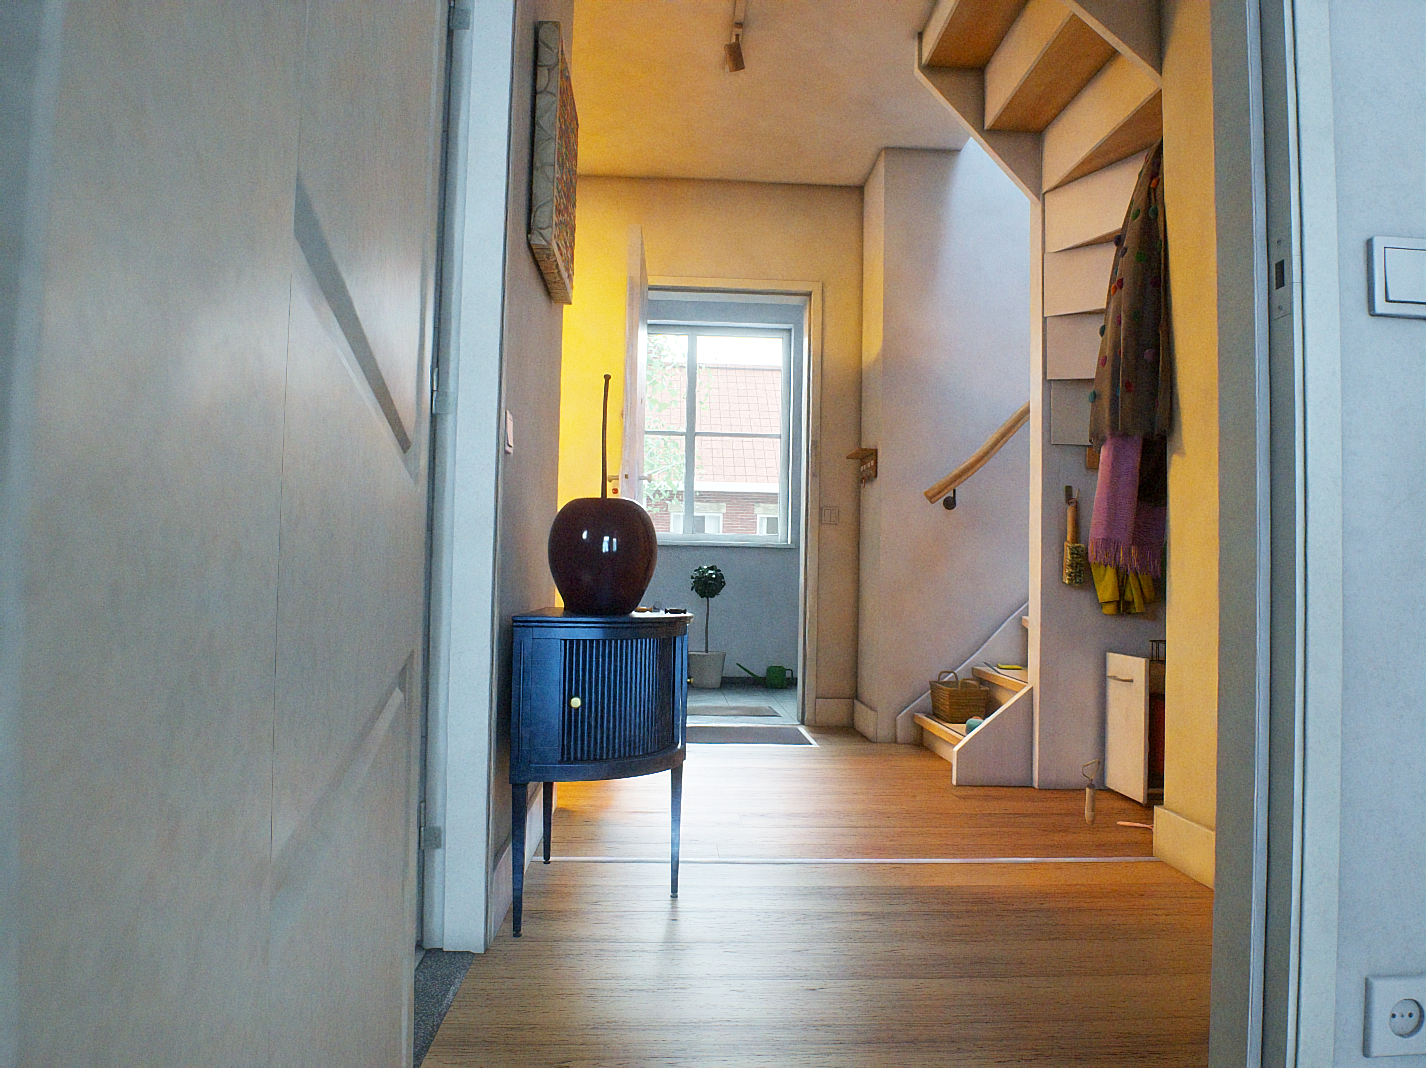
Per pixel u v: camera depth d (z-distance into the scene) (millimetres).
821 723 5049
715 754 4197
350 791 425
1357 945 985
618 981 1810
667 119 4454
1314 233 994
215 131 140
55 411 89
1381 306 1001
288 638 218
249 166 162
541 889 2337
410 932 832
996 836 2908
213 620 150
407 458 805
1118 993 1781
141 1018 117
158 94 114
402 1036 799
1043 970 1890
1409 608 1001
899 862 2620
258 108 167
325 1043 312
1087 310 3539
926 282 4676
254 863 184
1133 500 2763
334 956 334
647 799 3319
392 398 572
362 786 454
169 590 127
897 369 4653
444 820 1945
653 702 2191
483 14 1994
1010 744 3644
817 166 4937
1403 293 999
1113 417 2767
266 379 184
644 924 2117
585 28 3701
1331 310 992
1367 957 985
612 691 2102
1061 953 1979
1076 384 3632
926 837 2888
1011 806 3304
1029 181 3675
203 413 141
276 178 185
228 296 152
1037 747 3596
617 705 2109
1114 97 3103
